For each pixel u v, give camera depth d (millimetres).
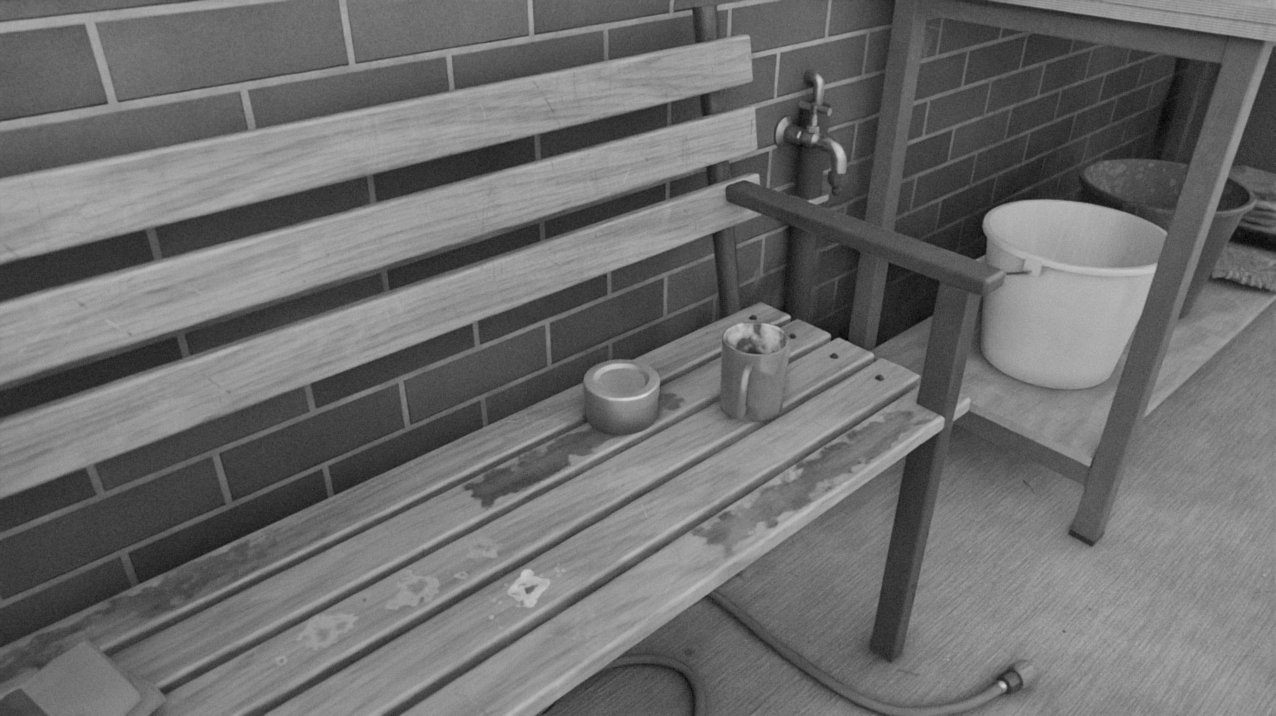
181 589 830
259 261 830
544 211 1028
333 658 765
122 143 807
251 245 822
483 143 958
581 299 1273
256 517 1049
